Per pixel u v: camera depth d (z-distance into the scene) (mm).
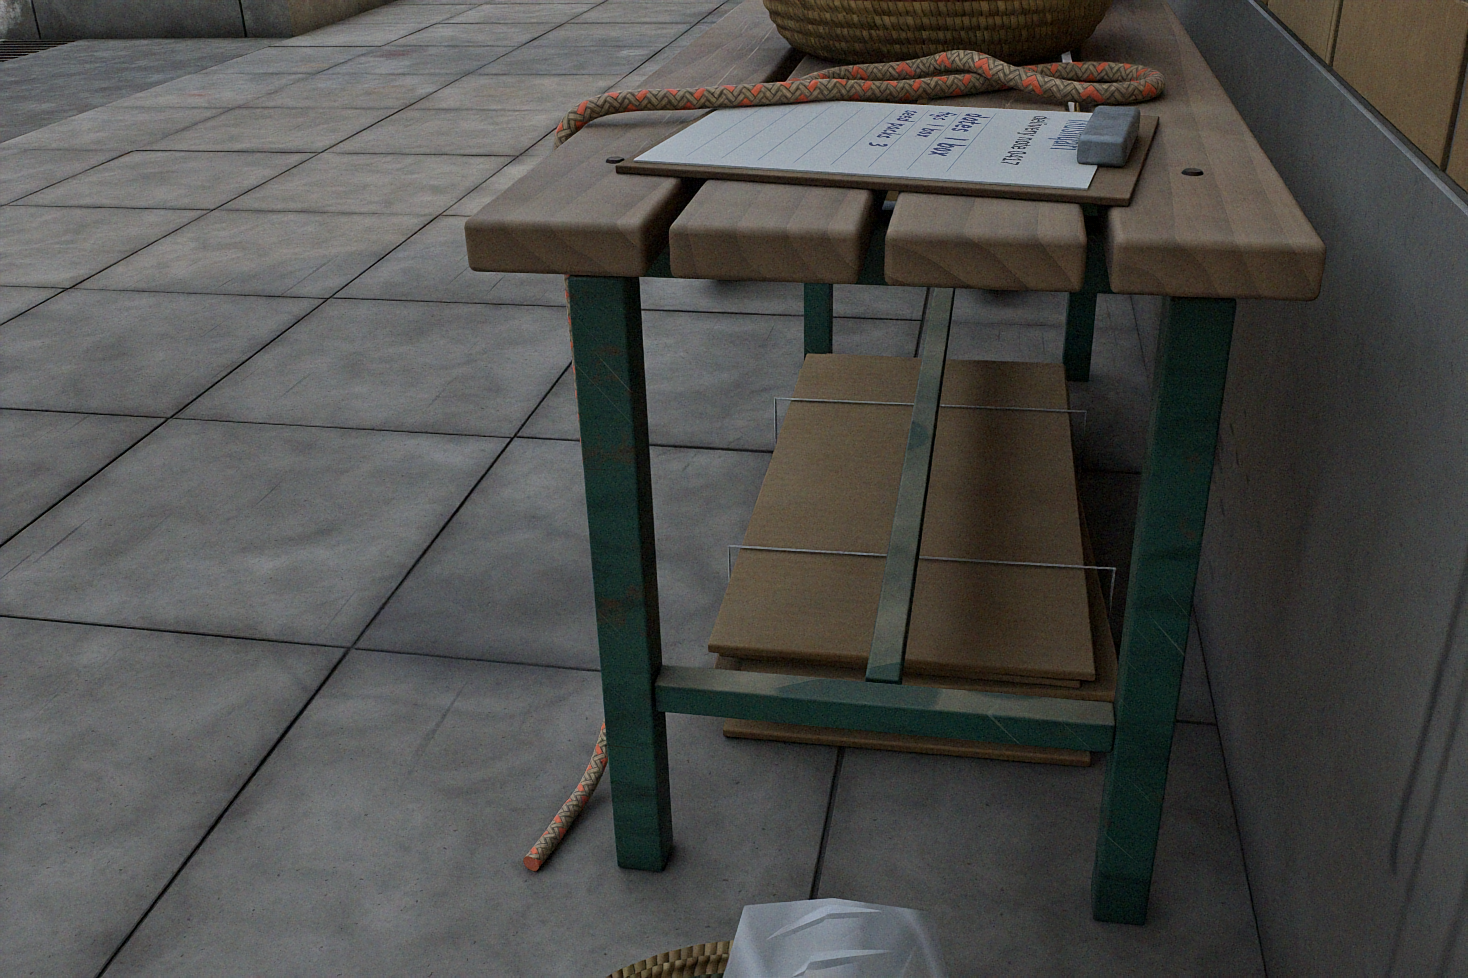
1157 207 572
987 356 1605
